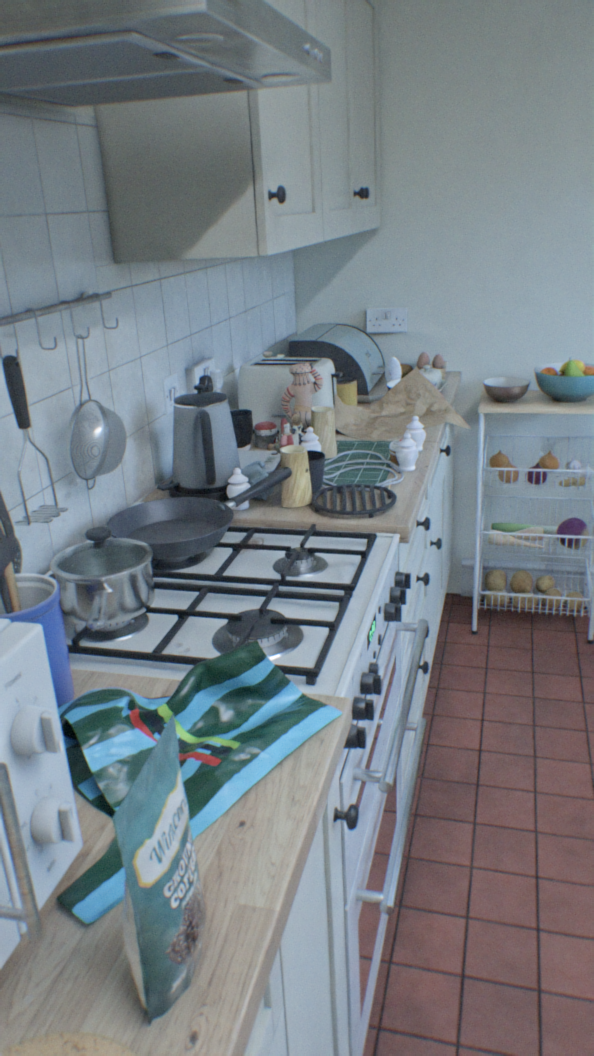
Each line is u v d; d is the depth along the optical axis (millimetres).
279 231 1651
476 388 2986
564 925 1791
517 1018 1595
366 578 1439
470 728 2468
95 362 1603
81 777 919
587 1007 1610
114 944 721
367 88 2528
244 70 1175
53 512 1314
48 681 736
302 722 989
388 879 1296
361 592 1389
